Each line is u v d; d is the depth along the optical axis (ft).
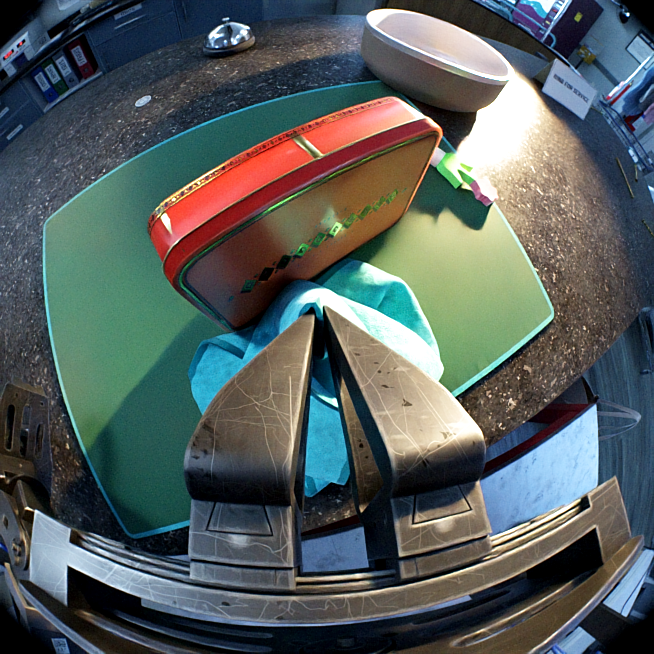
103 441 0.607
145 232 0.734
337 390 0.318
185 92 0.878
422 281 0.781
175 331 0.692
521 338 0.783
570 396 3.423
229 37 0.852
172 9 2.182
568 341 0.816
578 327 0.833
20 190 0.724
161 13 2.153
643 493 3.745
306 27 1.067
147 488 0.599
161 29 2.507
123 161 0.788
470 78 0.713
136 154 0.797
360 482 0.257
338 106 0.895
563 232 0.913
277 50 0.982
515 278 0.821
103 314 0.676
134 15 1.881
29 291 0.660
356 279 0.719
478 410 0.738
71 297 0.671
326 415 0.595
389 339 0.643
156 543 0.571
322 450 0.591
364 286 0.707
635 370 4.353
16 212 0.703
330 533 1.027
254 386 0.209
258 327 0.679
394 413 0.184
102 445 0.604
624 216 1.057
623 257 0.969
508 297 0.804
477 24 2.389
